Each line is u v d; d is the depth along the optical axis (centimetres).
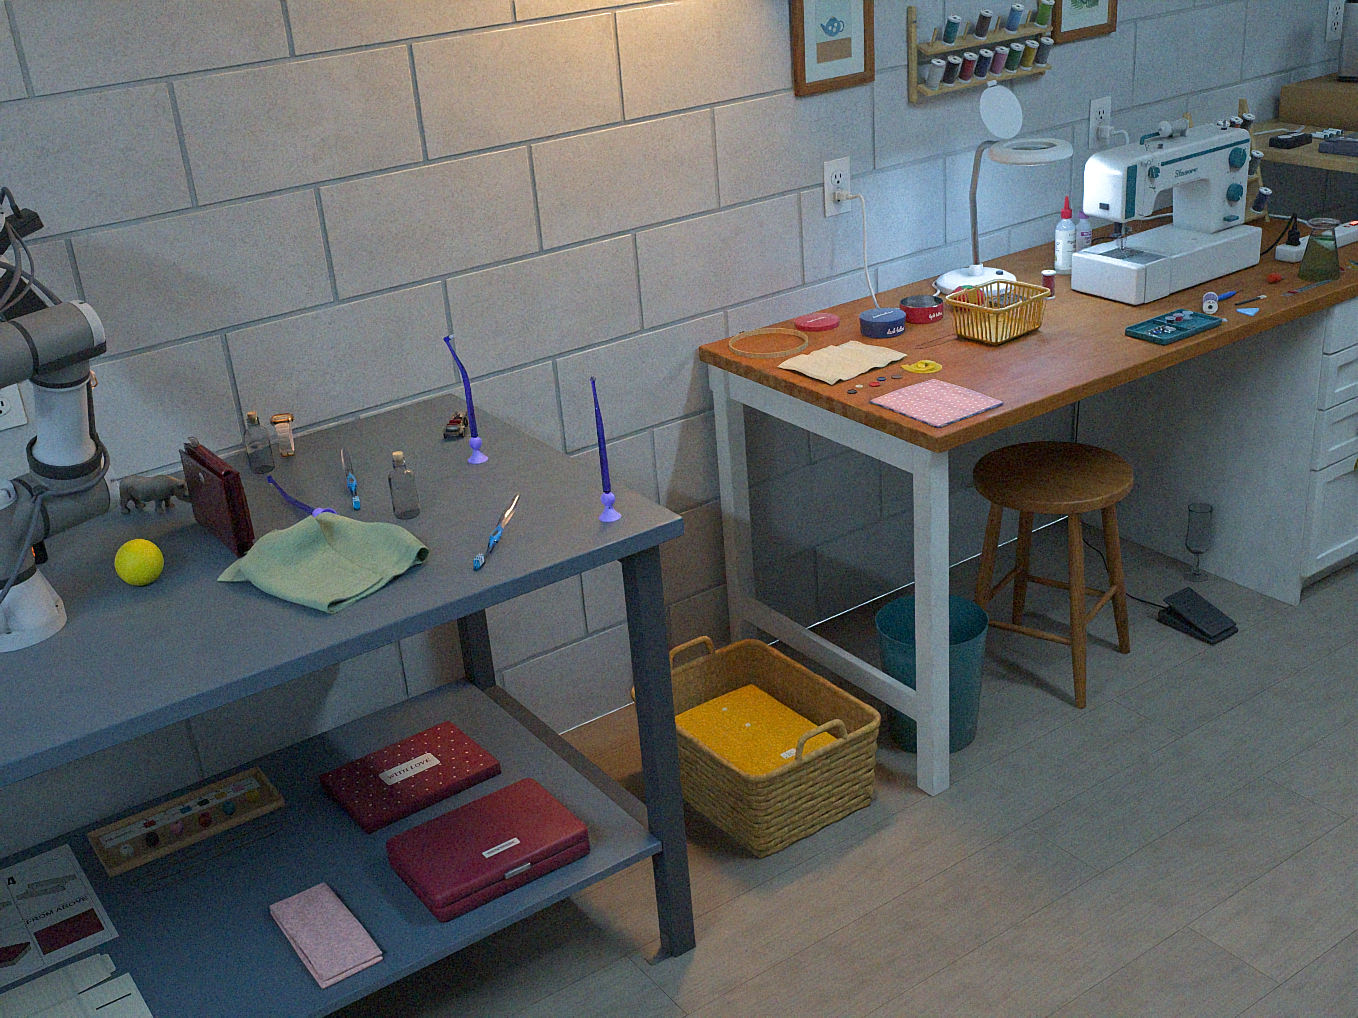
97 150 230.5
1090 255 314.5
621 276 292.0
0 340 184.0
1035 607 351.8
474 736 275.4
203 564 218.5
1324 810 275.8
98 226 234.3
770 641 345.5
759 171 303.3
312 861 245.1
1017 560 333.9
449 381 277.5
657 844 242.7
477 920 228.8
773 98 299.8
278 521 230.5
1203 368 344.3
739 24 290.0
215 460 218.6
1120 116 359.2
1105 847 270.9
